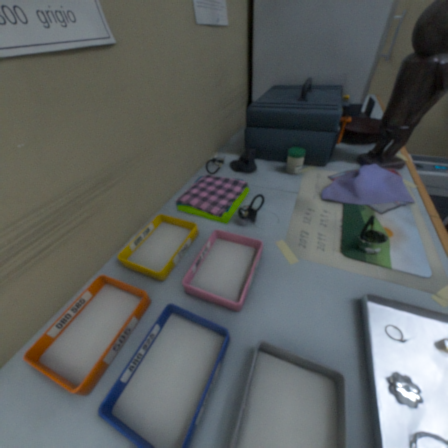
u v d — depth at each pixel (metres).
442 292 0.324
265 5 0.745
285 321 0.307
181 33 0.490
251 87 1.008
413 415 0.223
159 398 0.246
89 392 0.254
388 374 0.250
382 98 1.256
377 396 0.223
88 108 0.333
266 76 0.884
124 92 0.385
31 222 0.295
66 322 0.314
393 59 1.134
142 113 0.434
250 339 0.292
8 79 0.243
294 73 0.840
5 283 0.282
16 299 0.298
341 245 0.406
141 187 0.477
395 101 0.513
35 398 0.258
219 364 0.258
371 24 0.678
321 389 0.243
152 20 0.408
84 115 0.329
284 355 0.265
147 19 0.397
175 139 0.554
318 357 0.271
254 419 0.228
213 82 0.671
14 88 0.250
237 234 0.406
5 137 0.251
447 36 0.403
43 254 0.318
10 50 0.237
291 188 0.563
